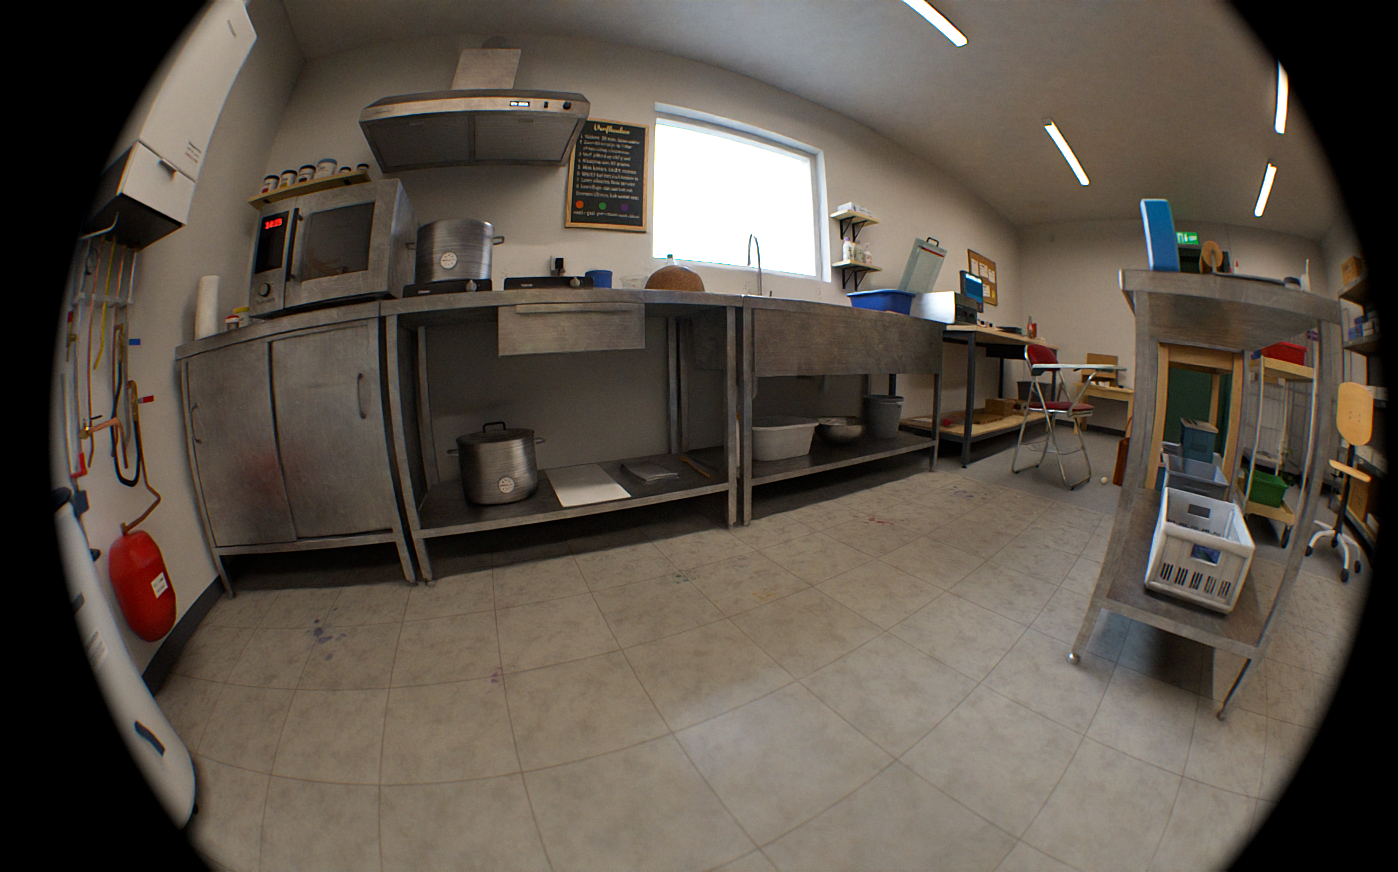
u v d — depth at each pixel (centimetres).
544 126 123.6
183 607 37.4
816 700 74.2
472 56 105.8
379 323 93.8
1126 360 307.7
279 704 41.3
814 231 251.1
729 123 204.1
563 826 42.4
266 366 72.8
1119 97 105.5
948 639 87.7
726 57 177.7
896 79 181.4
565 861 35.7
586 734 64.2
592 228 175.9
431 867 26.1
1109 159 178.8
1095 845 19.8
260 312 70.8
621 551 146.2
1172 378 265.6
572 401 186.5
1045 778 39.5
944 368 332.2
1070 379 377.8
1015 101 165.0
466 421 163.1
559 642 92.7
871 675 79.8
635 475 166.0
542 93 119.8
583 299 121.1
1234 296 28.9
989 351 353.5
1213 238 166.5
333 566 107.9
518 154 142.3
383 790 36.7
